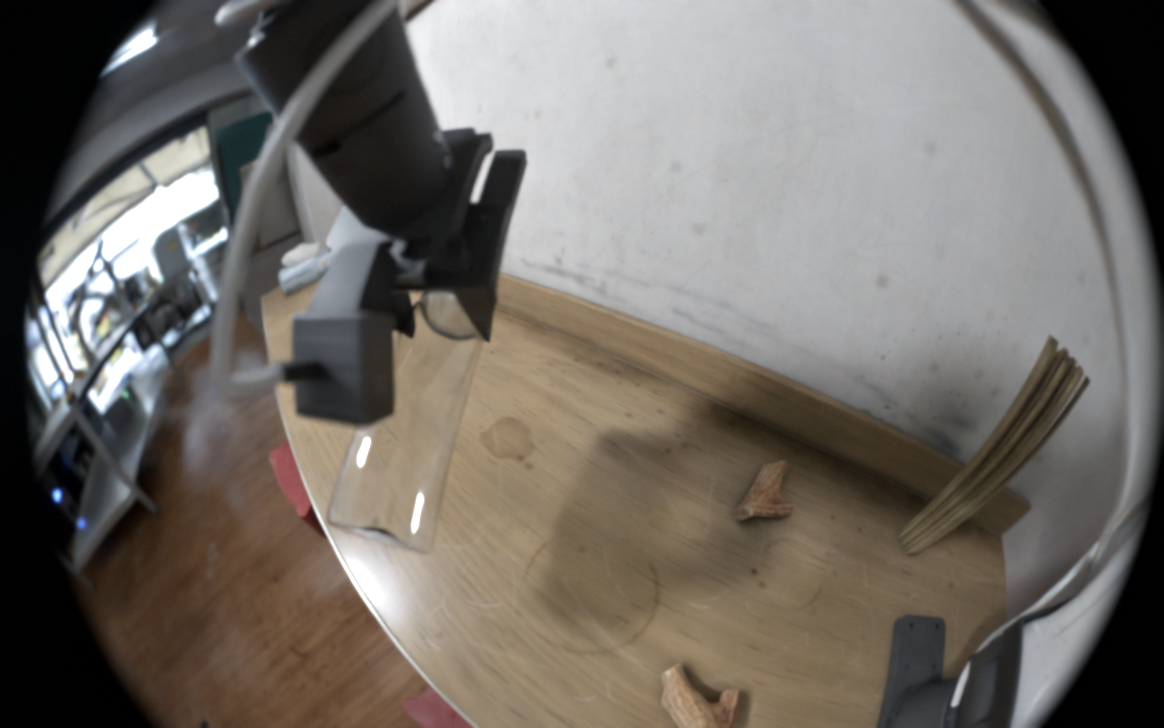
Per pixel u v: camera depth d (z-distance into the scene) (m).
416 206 0.118
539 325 0.485
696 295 0.333
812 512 0.244
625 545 0.233
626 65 0.233
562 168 0.343
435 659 0.149
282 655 0.422
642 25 0.197
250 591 0.538
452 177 0.128
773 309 0.288
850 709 0.096
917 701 0.061
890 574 0.177
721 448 0.310
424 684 0.528
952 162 0.113
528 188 0.388
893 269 0.194
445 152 0.116
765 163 0.222
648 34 0.201
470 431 0.320
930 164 0.129
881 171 0.162
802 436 0.313
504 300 0.515
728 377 0.340
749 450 0.306
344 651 0.531
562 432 0.325
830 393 0.287
